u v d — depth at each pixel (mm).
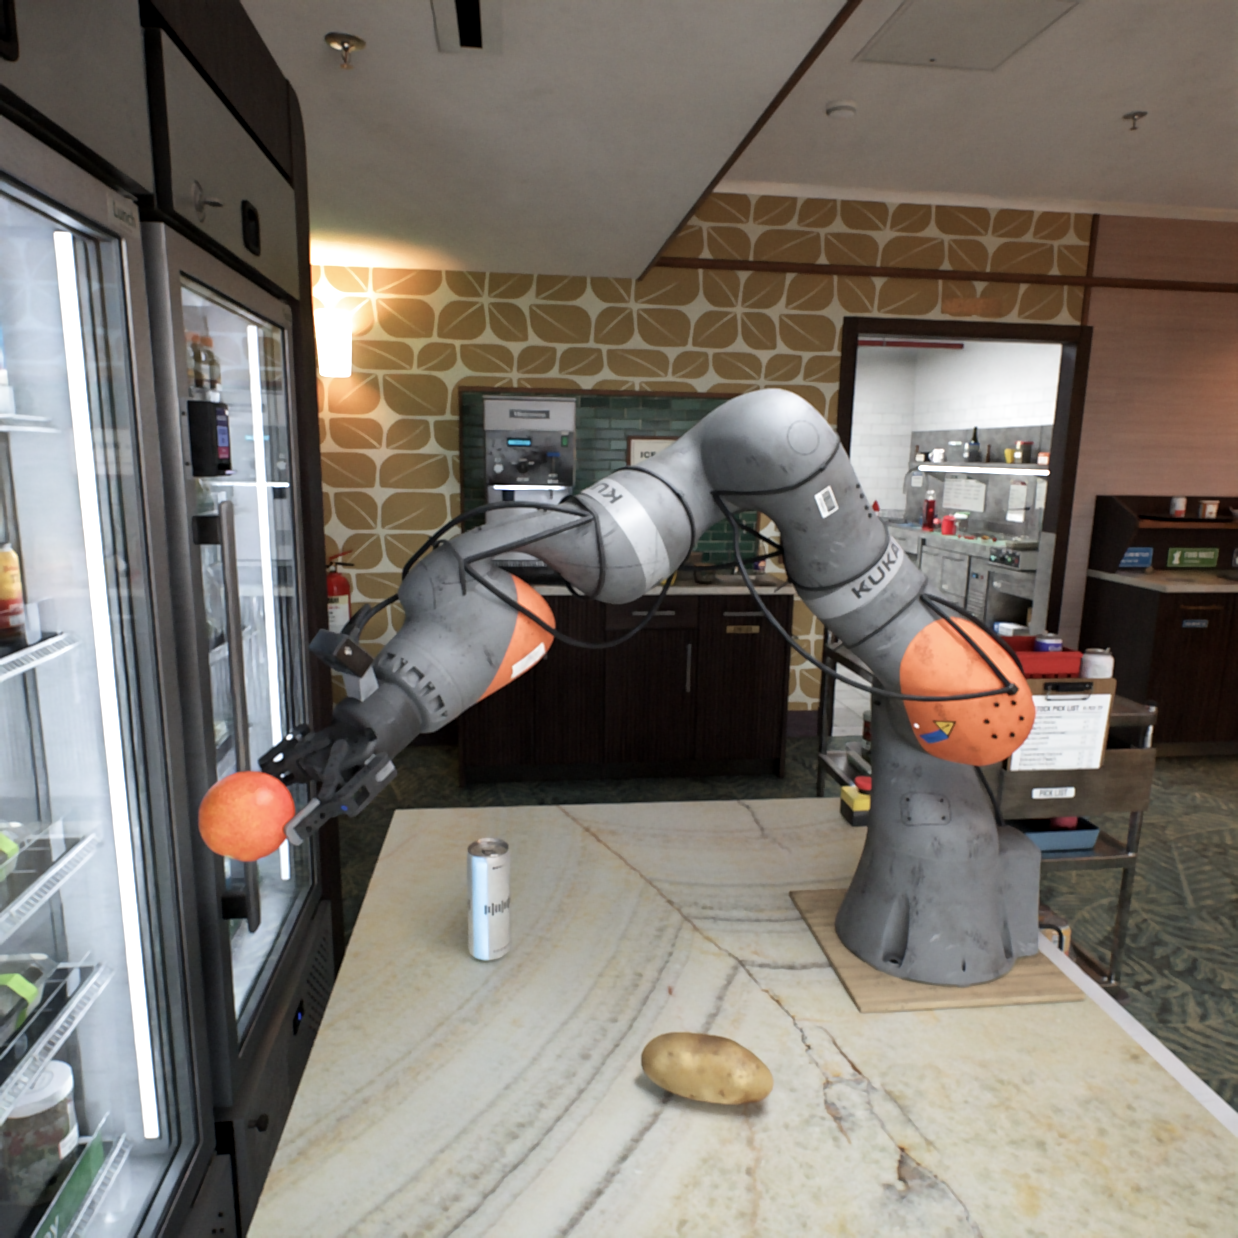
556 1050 1020
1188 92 3087
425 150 2478
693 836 1599
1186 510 4809
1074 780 1975
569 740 3984
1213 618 4347
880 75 2994
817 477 977
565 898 1368
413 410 4214
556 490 4042
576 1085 964
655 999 1118
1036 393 6449
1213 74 2941
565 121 2243
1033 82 3028
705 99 2089
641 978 1163
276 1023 1761
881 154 3771
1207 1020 2402
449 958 1201
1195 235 4540
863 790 1666
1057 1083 980
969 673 1057
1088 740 1959
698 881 1430
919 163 3877
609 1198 818
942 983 1138
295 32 1789
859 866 1251
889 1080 980
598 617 3891
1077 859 2040
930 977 1141
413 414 4218
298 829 761
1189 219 4519
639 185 2766
